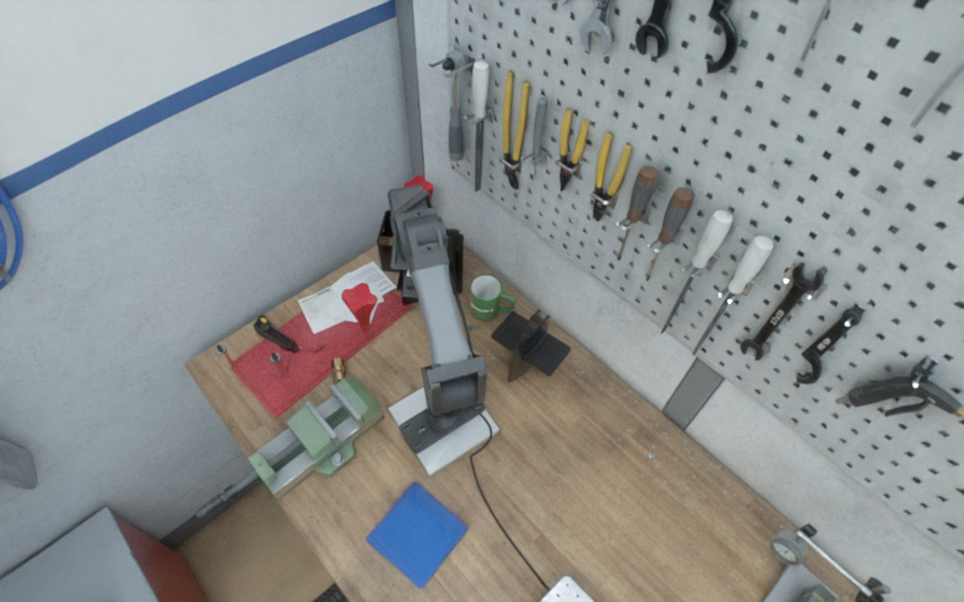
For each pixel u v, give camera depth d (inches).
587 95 36.08
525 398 51.11
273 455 45.94
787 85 26.10
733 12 26.08
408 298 56.16
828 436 36.17
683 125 31.94
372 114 53.08
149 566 58.79
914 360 28.41
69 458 52.36
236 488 43.39
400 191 36.73
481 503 45.65
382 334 54.93
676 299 40.27
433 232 34.07
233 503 79.63
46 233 38.18
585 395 51.38
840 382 33.15
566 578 40.06
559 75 36.94
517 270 56.23
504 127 43.37
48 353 44.03
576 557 43.36
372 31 47.37
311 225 56.50
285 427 49.24
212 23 37.70
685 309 40.15
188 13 36.08
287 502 45.50
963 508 30.96
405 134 57.77
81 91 34.25
